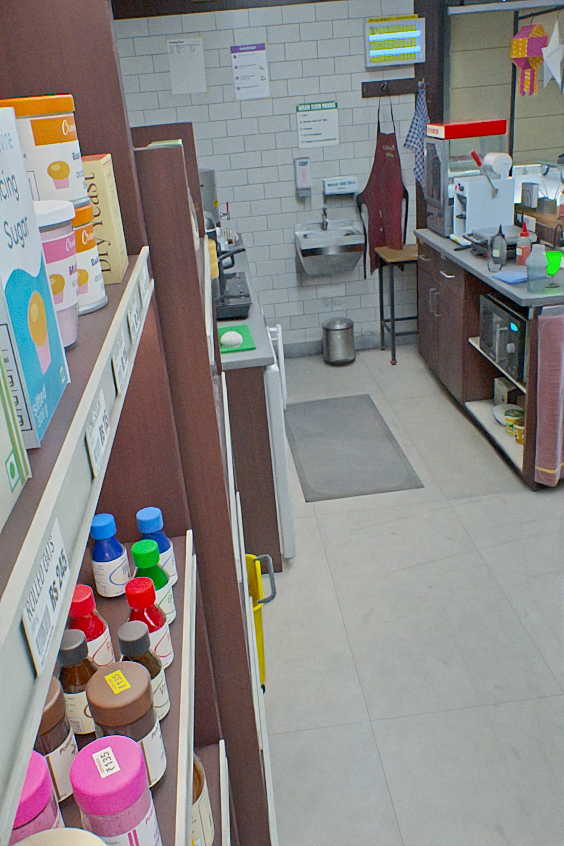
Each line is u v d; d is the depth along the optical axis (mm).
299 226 4968
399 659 2472
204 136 4710
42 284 399
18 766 219
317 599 2796
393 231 4897
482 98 4737
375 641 2561
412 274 5186
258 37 4520
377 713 2269
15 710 233
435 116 4792
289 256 5057
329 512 3358
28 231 381
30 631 247
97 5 700
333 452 3891
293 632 2638
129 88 4563
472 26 4562
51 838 425
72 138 549
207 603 1049
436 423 4121
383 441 3960
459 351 3997
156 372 847
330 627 2646
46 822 494
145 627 630
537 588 2748
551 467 3226
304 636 2614
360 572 2928
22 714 239
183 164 819
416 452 3823
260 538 2902
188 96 4611
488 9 4536
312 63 4604
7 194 350
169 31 4463
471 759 2089
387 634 2588
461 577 2845
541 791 1978
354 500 3436
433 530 3155
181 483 906
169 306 879
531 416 3220
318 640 2589
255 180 4843
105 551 801
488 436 3897
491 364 3991
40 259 402
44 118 525
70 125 546
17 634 243
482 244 3620
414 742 2158
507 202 3900
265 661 2516
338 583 2875
